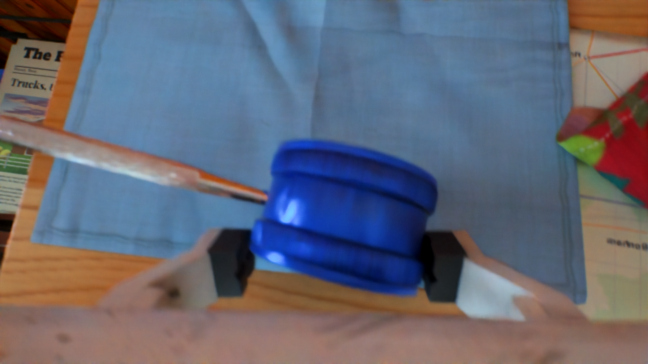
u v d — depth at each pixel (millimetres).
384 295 132
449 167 141
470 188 138
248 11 161
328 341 51
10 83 484
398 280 81
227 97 152
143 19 162
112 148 94
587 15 153
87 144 93
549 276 130
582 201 136
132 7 164
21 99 478
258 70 154
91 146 93
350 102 149
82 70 158
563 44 149
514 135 142
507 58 149
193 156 147
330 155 83
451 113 146
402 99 148
